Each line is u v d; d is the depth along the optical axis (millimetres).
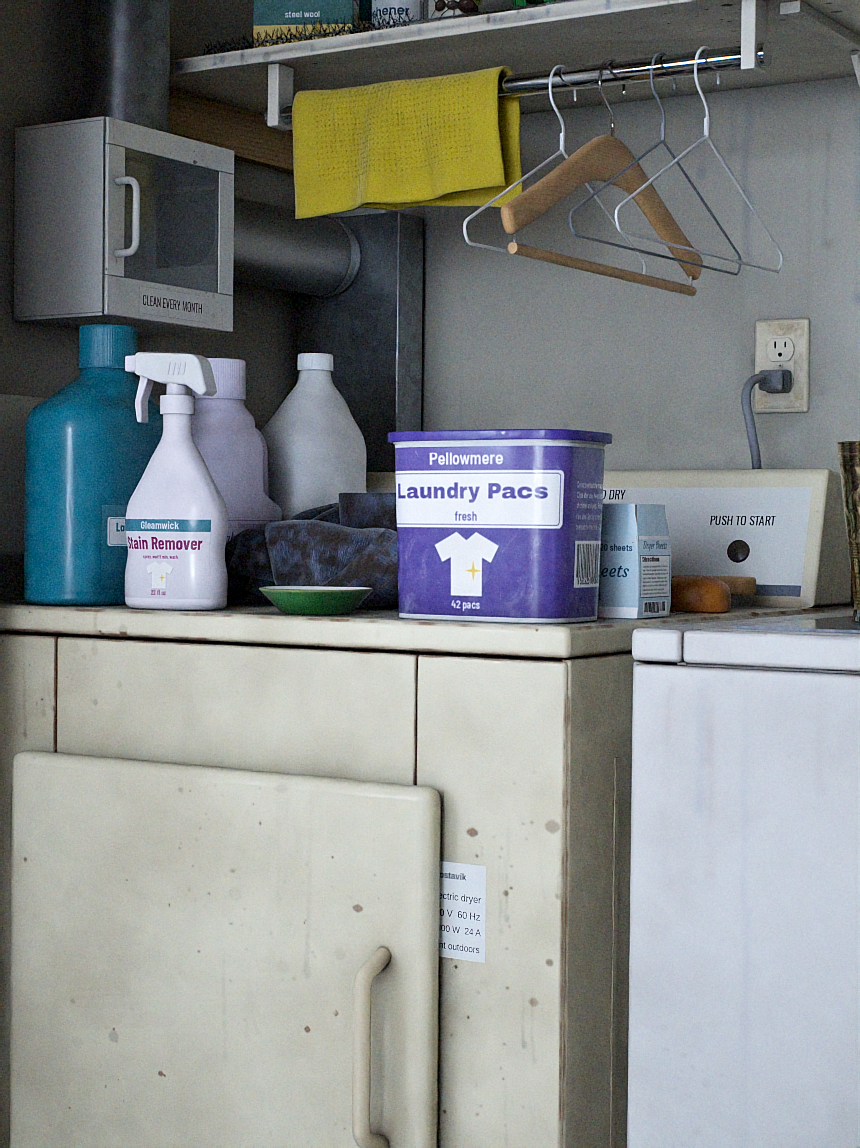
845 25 2164
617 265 2576
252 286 2690
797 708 1632
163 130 2345
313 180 2331
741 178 2484
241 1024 1871
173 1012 1914
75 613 2016
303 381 2420
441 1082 1793
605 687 1781
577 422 2609
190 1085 1904
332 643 1851
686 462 2528
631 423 2568
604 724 1781
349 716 1841
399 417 2674
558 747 1726
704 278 2512
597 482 1810
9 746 2065
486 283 2679
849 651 1608
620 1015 1819
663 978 1698
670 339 2538
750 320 2480
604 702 1780
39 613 2041
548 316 2630
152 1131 1929
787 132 2452
